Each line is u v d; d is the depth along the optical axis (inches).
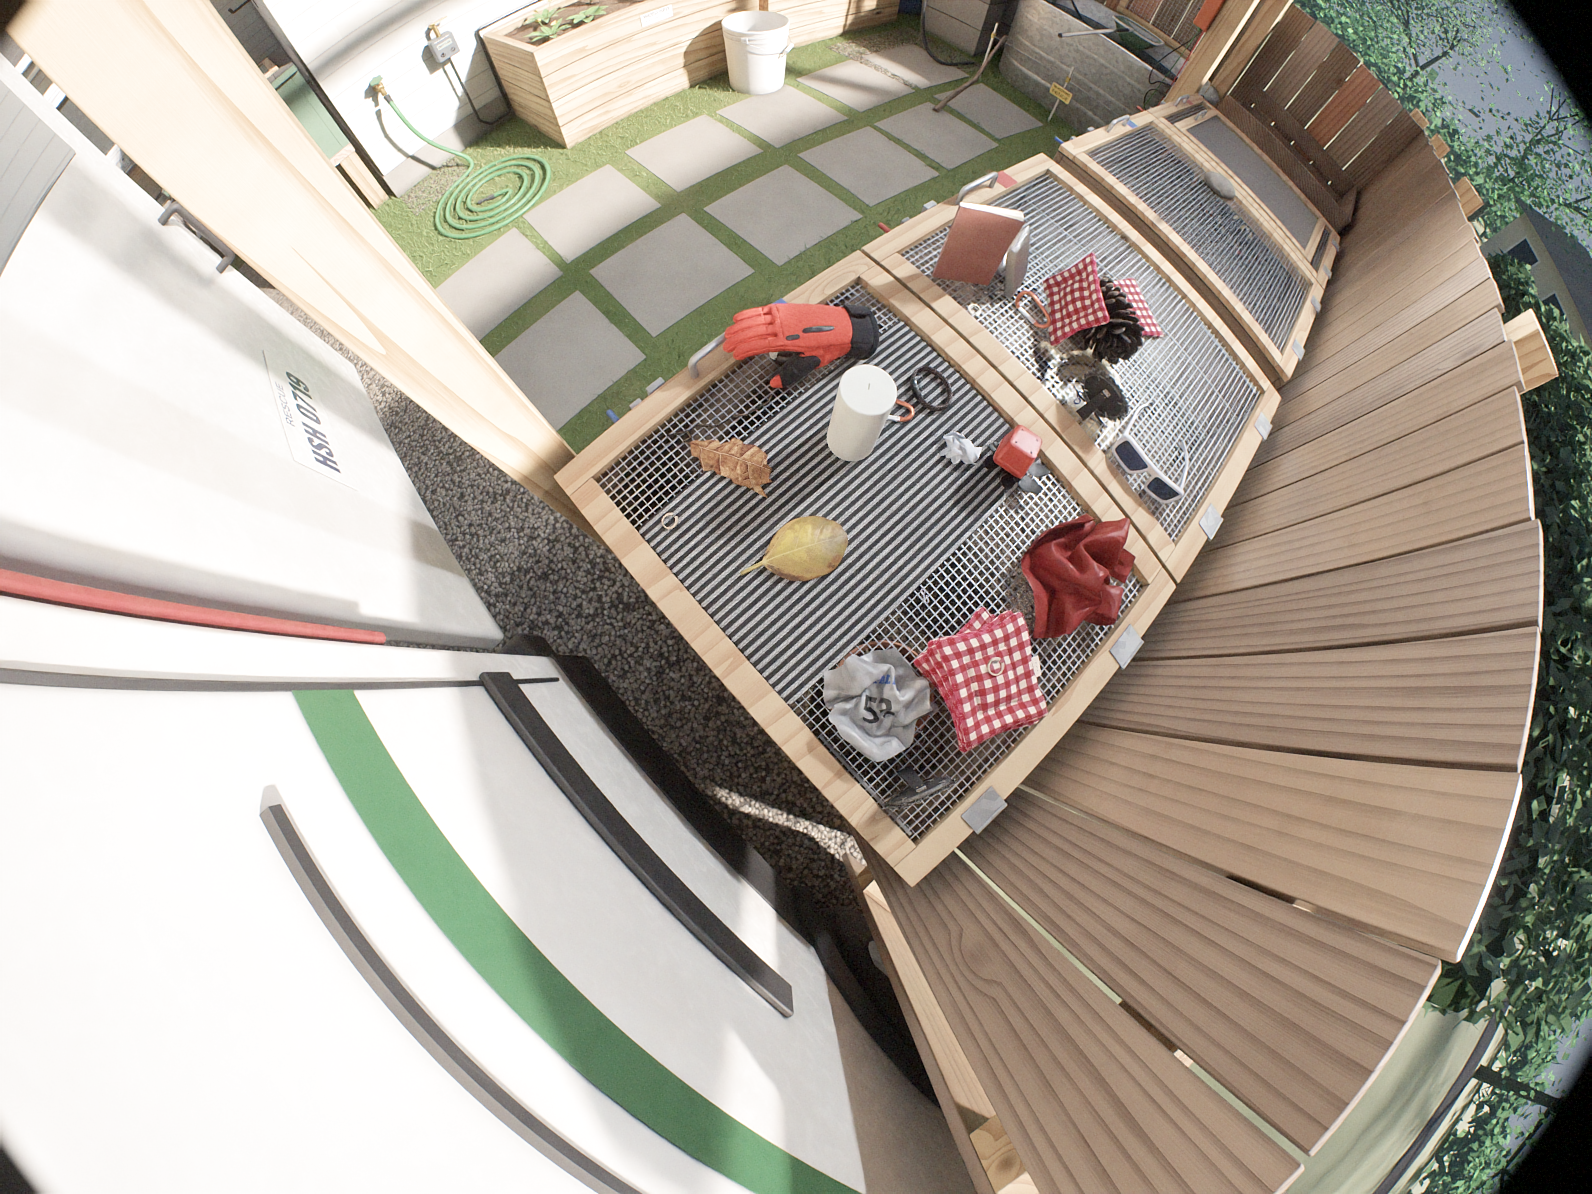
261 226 7.63
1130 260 35.02
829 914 42.21
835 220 65.12
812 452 29.78
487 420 22.30
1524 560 4.89
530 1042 9.34
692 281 63.44
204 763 6.76
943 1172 14.84
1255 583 22.66
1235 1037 7.02
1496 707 4.82
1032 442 26.59
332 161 52.58
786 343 27.15
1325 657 14.17
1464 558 8.17
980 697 24.81
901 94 70.85
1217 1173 3.92
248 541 14.62
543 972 11.87
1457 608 7.89
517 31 51.69
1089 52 53.22
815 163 67.12
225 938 4.76
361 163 57.71
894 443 29.87
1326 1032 4.72
